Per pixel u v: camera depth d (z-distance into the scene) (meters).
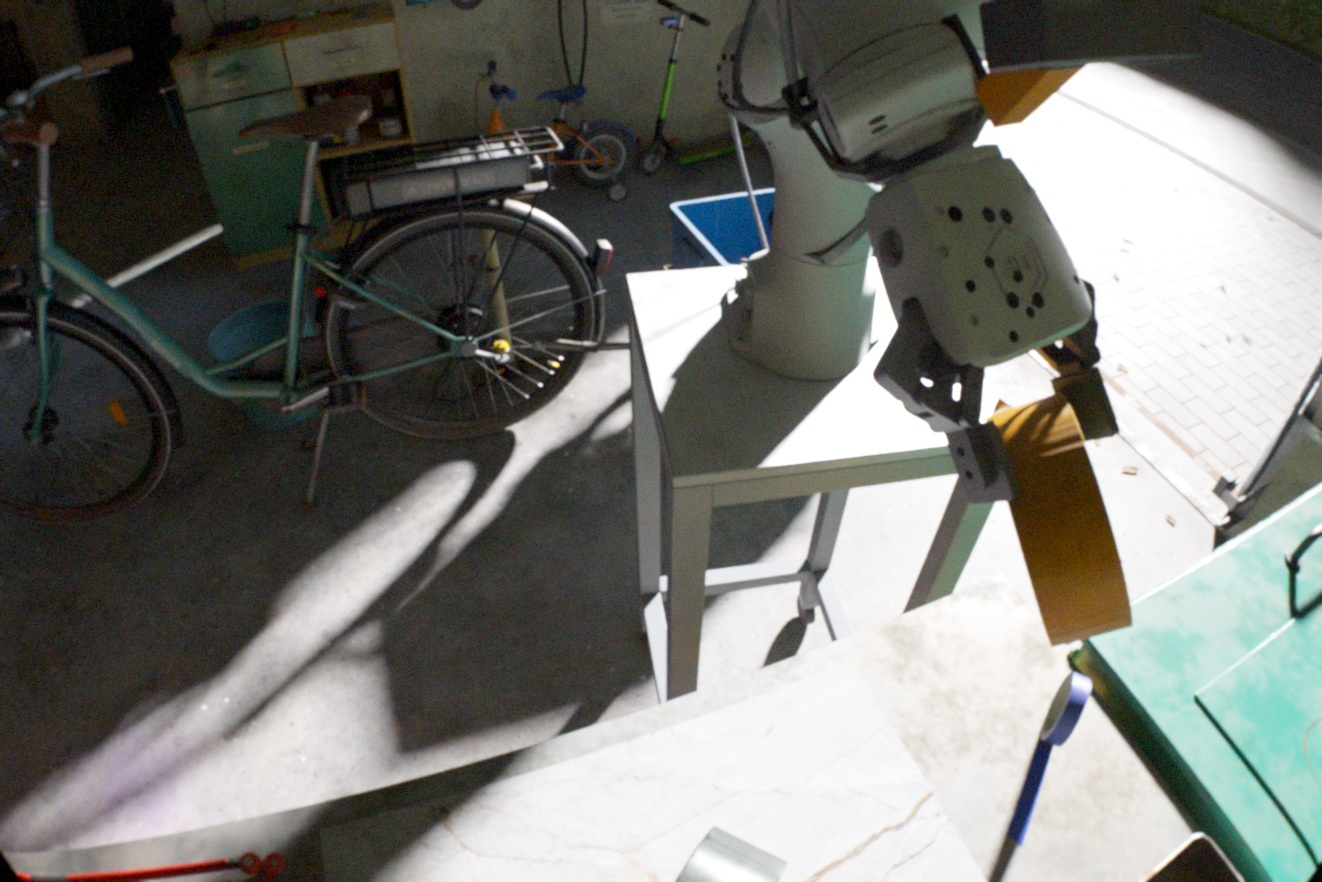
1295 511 0.683
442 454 2.029
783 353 0.827
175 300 2.674
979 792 0.502
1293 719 0.499
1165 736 0.509
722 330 0.904
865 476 0.766
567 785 0.513
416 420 1.970
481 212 1.656
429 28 2.860
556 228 1.748
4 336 2.522
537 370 2.299
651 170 3.435
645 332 0.900
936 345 0.365
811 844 0.478
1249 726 0.501
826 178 0.681
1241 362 2.388
